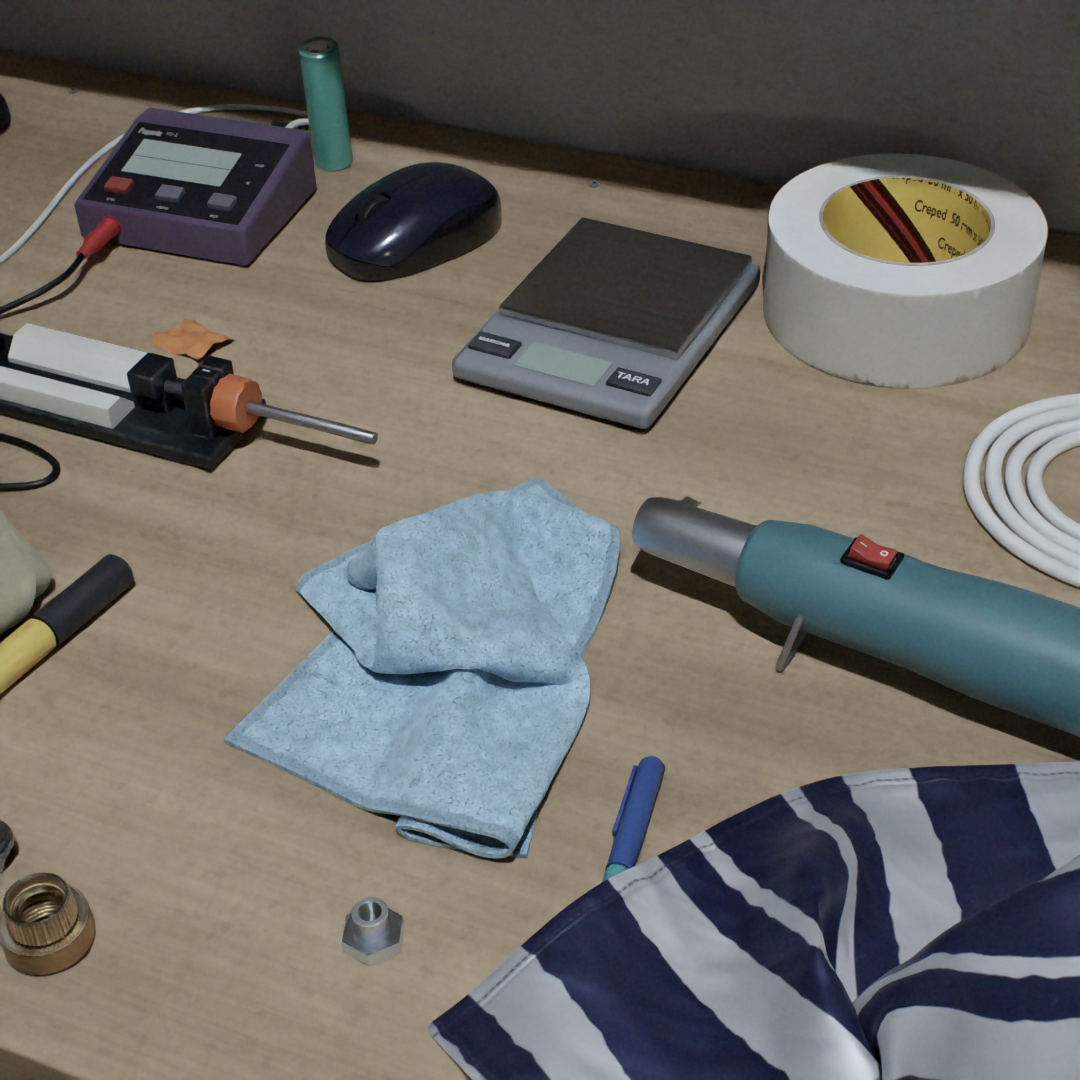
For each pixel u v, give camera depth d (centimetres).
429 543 66.6
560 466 76.7
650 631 68.6
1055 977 55.4
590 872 59.9
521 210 93.2
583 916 57.1
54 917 56.5
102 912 59.4
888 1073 50.0
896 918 57.8
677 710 65.4
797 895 55.9
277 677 67.5
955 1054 51.9
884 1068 50.3
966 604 61.9
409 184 88.7
